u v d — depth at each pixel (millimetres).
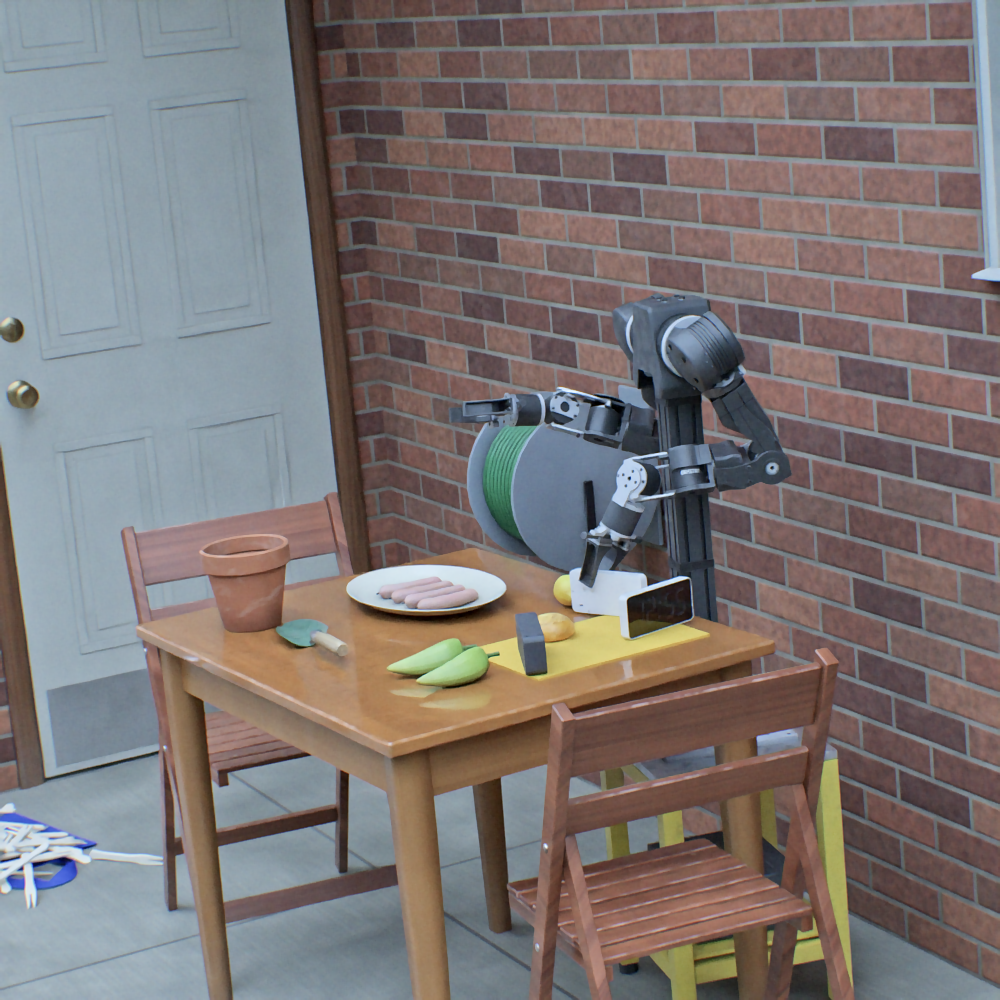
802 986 4499
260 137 6066
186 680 4415
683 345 4071
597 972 3542
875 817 4671
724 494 4941
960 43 4052
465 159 5672
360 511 6317
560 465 4991
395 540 6392
